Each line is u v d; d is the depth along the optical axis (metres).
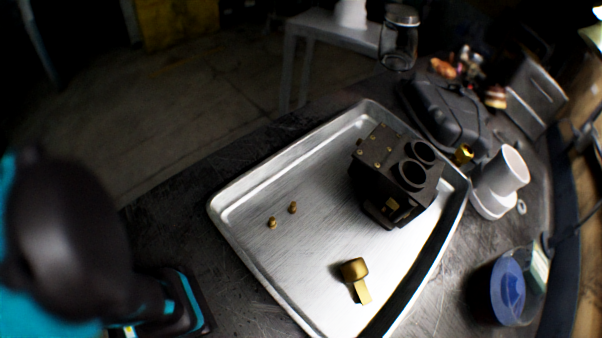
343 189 0.329
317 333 0.206
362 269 0.233
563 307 0.143
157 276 0.162
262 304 0.235
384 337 0.186
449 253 0.282
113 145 1.439
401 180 0.250
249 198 0.308
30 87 2.062
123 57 2.288
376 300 0.241
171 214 0.285
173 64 2.124
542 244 0.282
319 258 0.269
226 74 2.020
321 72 2.164
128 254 0.063
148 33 2.005
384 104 0.468
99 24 3.325
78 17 2.102
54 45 1.619
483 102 0.587
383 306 0.237
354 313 0.232
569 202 0.284
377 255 0.275
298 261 0.265
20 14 1.278
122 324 0.092
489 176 0.294
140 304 0.096
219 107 1.733
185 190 0.308
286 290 0.244
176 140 1.507
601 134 0.180
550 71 0.808
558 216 0.315
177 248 0.260
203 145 1.499
